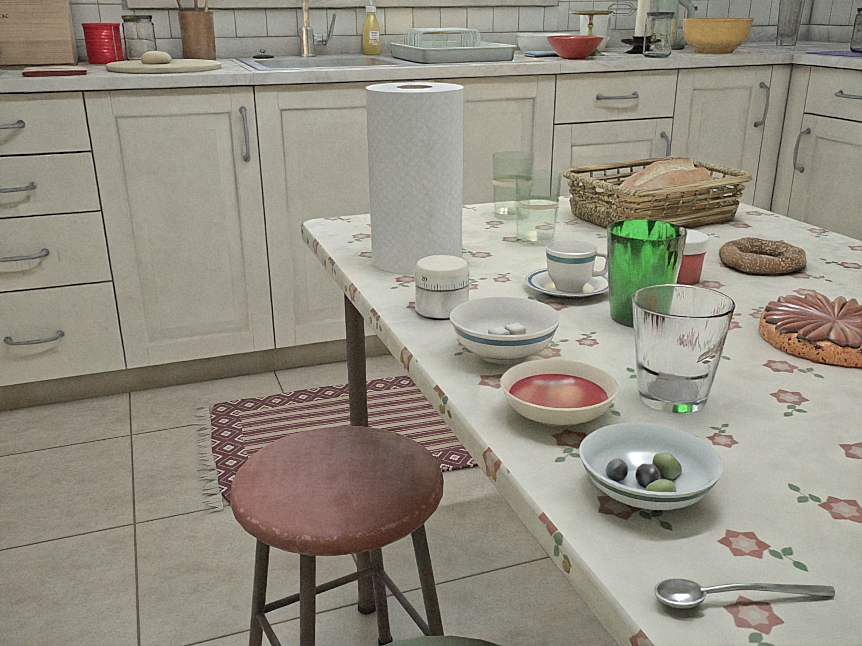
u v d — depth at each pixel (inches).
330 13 108.71
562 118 100.53
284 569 66.87
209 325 94.60
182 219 89.44
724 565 20.92
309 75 87.86
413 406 92.46
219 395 95.96
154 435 87.35
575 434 27.12
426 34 113.66
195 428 88.71
